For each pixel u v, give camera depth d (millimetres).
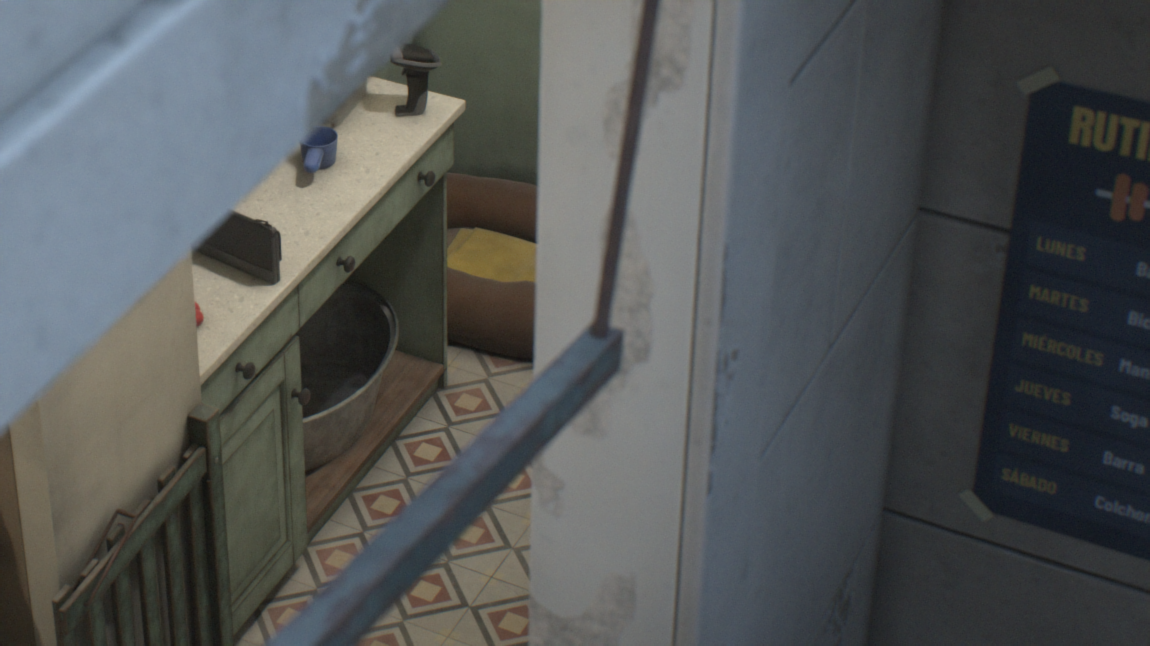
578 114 2110
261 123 1291
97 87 1139
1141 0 2540
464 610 4989
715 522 2285
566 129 2125
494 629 4938
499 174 6107
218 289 4672
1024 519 2931
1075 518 2891
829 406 2651
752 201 2132
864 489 2910
